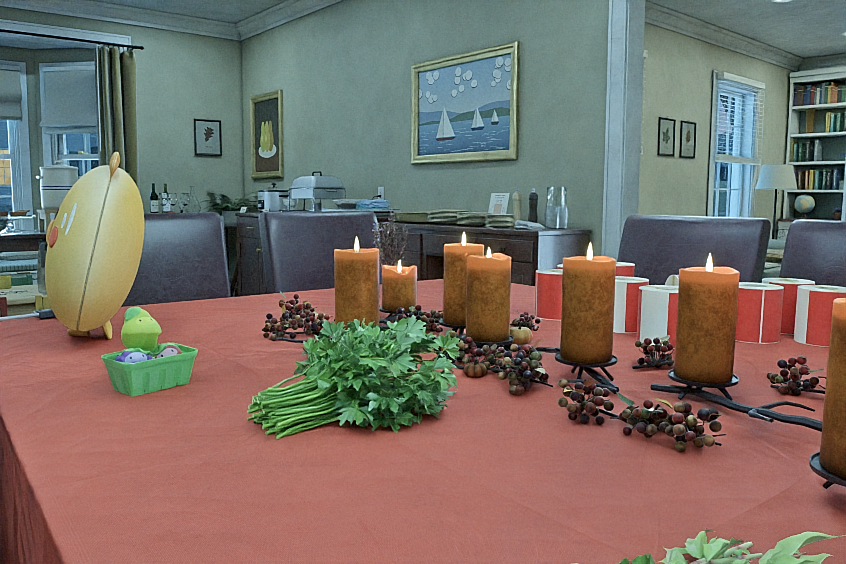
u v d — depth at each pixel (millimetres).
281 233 2069
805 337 1270
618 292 1370
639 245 1921
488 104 4296
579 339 975
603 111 3659
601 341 973
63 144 6340
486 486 640
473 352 1089
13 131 6202
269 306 1689
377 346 816
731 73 7115
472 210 4487
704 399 918
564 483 646
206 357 1148
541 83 3967
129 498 605
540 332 1379
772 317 1268
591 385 830
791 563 456
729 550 504
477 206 4449
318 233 2142
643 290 1252
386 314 1584
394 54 4985
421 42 4747
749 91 7416
